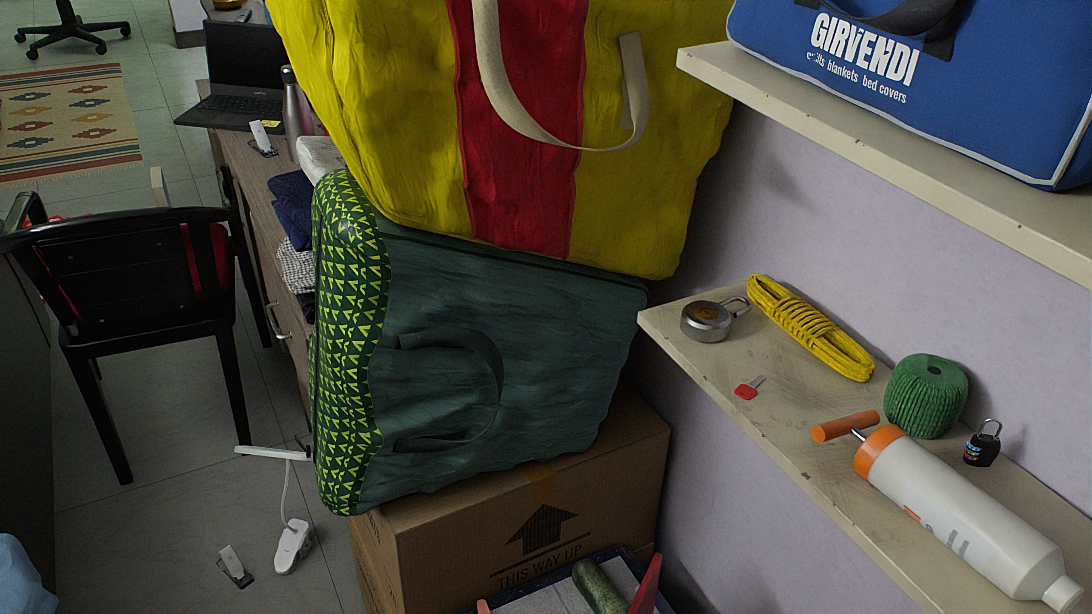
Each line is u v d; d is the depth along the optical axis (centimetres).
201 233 186.6
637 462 145.5
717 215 120.7
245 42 226.4
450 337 109.0
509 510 135.1
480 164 93.6
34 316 250.7
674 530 158.8
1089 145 52.3
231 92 233.0
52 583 187.6
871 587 110.7
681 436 147.0
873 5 62.5
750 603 140.0
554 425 128.2
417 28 81.9
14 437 191.7
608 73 91.9
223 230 230.9
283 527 204.4
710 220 122.6
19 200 204.3
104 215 171.7
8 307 224.4
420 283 105.6
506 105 83.1
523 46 87.9
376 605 164.3
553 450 134.6
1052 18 50.6
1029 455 83.6
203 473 218.6
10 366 207.6
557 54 88.5
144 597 187.7
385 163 91.5
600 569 143.4
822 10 67.1
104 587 189.7
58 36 484.2
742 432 129.1
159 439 228.6
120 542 200.0
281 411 238.7
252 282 247.0
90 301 188.1
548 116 92.7
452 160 93.2
